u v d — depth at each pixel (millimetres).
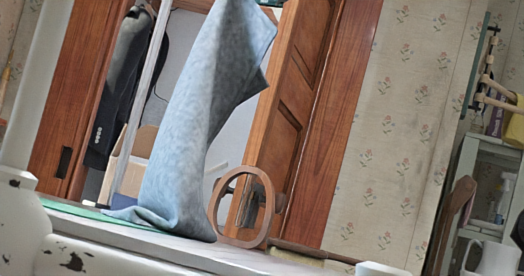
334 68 3247
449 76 3218
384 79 3243
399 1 3267
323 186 3206
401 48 3248
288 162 3094
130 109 4601
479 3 3234
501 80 4784
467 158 4245
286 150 3006
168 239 1215
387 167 3209
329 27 3197
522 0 4816
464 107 3295
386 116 3228
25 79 380
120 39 4345
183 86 1547
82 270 366
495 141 4239
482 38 3314
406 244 3173
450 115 3203
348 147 3232
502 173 4503
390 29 3260
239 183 2559
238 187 2558
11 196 370
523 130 3558
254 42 1582
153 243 943
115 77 4327
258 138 2566
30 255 367
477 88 3574
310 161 3221
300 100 2987
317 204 3202
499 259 3882
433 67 3228
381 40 3259
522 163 4215
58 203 1532
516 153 4260
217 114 1628
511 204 4201
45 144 3336
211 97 1553
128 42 4329
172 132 1522
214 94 1620
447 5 3246
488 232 4237
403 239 3176
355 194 3211
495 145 4275
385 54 3252
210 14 1579
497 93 4318
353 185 3216
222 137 4919
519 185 4206
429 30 3244
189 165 1492
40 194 2195
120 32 4353
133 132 2503
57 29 382
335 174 3206
